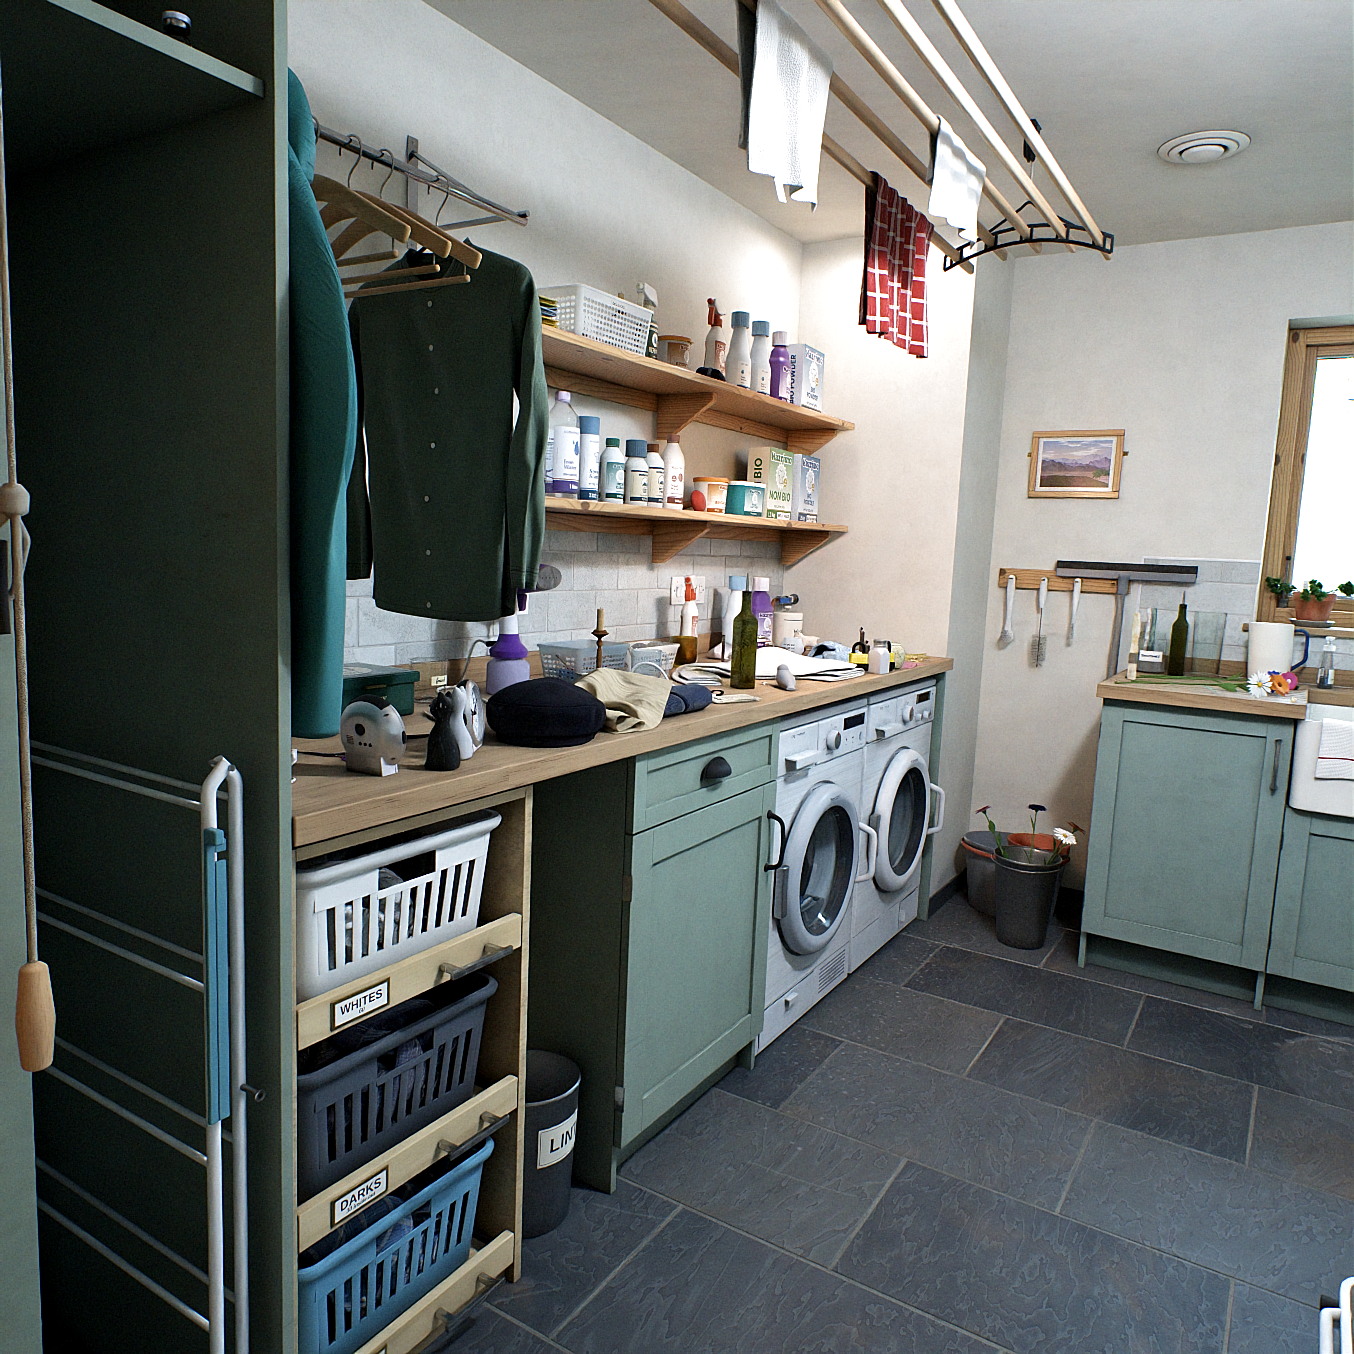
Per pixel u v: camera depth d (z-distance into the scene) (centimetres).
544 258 244.0
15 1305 97.2
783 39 156.9
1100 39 209.0
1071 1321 169.4
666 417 286.2
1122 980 308.7
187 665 126.4
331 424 112.6
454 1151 150.3
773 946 252.3
